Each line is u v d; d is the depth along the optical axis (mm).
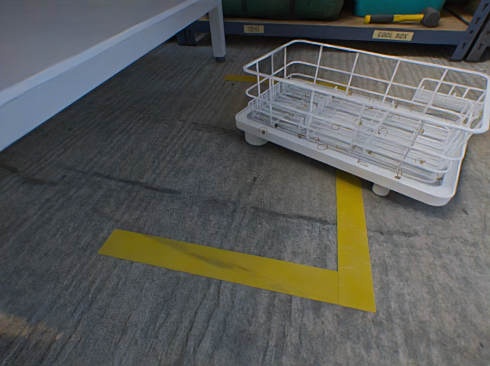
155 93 778
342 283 350
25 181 507
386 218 429
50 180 508
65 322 321
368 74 857
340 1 896
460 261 372
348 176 502
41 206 460
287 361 289
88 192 483
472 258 375
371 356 291
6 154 571
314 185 487
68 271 370
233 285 352
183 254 386
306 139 533
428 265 368
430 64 497
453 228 413
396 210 441
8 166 541
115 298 341
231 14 1004
